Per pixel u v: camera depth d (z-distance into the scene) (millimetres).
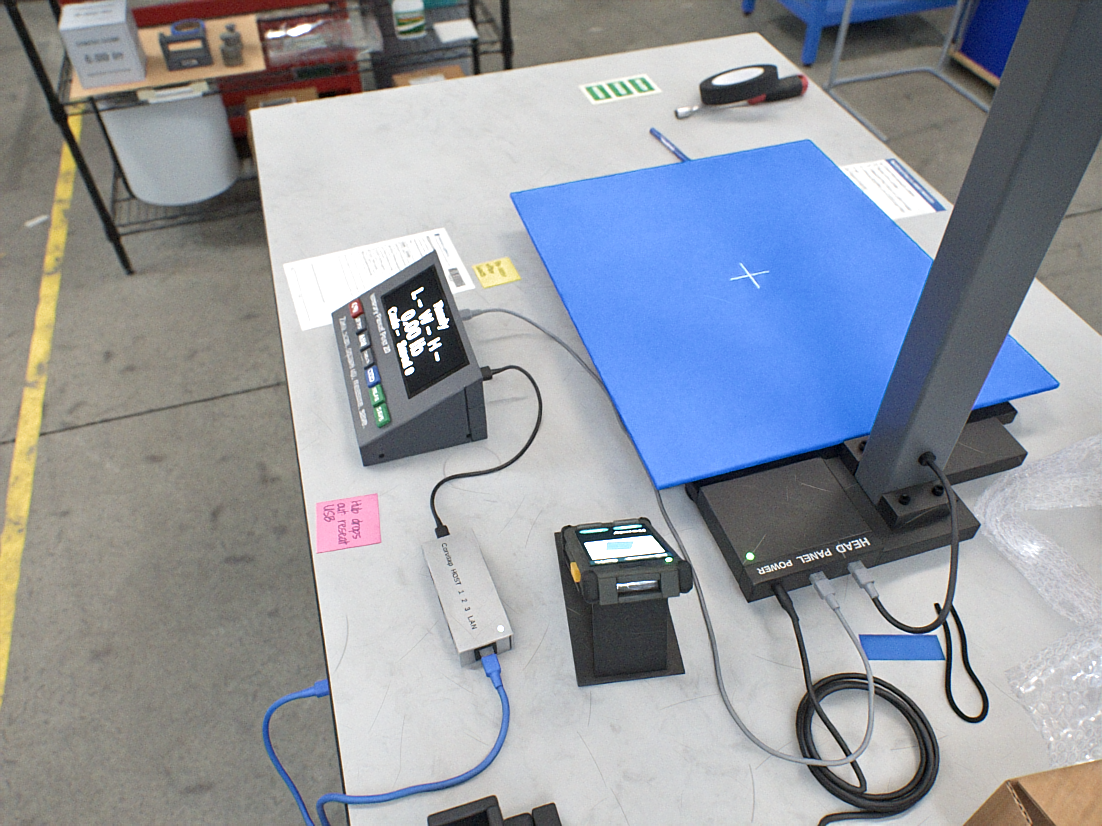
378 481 876
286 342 1024
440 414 861
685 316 954
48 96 2143
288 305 1071
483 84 1468
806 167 1160
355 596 784
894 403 728
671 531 824
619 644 705
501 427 923
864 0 3315
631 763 676
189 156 2418
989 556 800
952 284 626
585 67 1505
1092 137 546
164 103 2298
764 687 717
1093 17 482
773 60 1510
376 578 796
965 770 667
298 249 1152
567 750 684
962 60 3261
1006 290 628
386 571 801
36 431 2112
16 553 1865
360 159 1308
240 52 2279
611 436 912
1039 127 527
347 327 978
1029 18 510
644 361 906
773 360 903
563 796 659
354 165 1296
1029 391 866
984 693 705
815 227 1065
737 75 1409
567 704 710
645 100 1419
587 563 663
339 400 956
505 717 689
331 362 999
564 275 1009
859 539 761
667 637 744
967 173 587
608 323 949
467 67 3208
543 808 627
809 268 1009
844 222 1071
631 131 1350
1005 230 583
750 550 755
